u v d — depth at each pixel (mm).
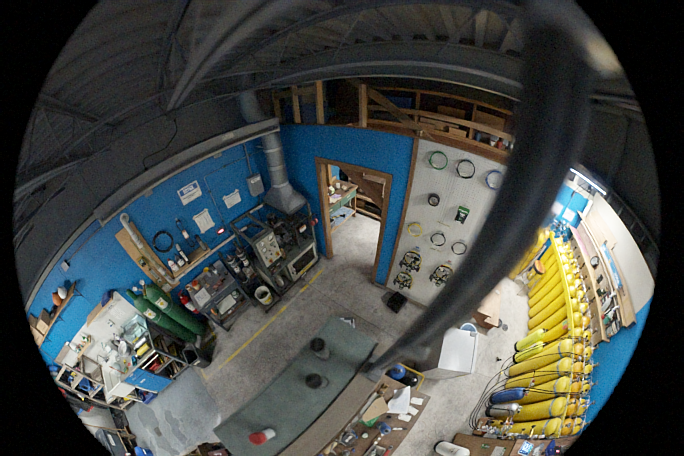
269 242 2233
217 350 2012
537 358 903
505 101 1770
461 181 1340
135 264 1299
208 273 2143
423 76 871
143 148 1171
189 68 221
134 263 1285
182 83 298
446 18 357
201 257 2173
